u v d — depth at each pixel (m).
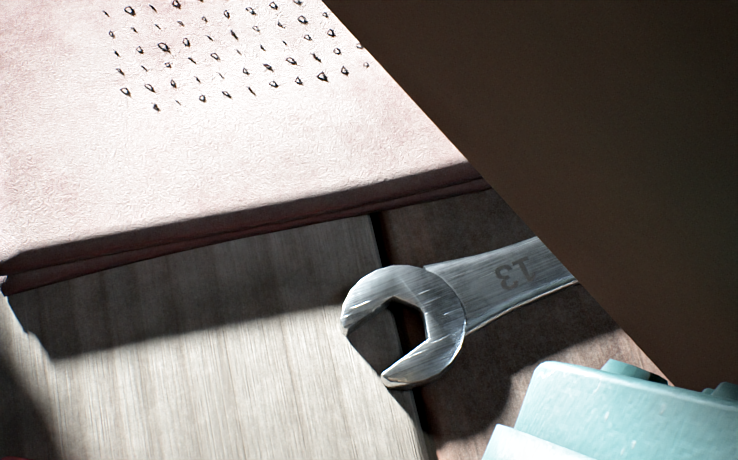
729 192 0.053
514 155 0.075
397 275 0.357
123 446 0.341
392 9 0.069
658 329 0.082
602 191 0.067
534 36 0.056
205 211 0.360
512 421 0.346
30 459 0.332
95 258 0.360
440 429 0.345
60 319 0.357
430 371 0.345
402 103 0.377
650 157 0.057
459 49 0.066
